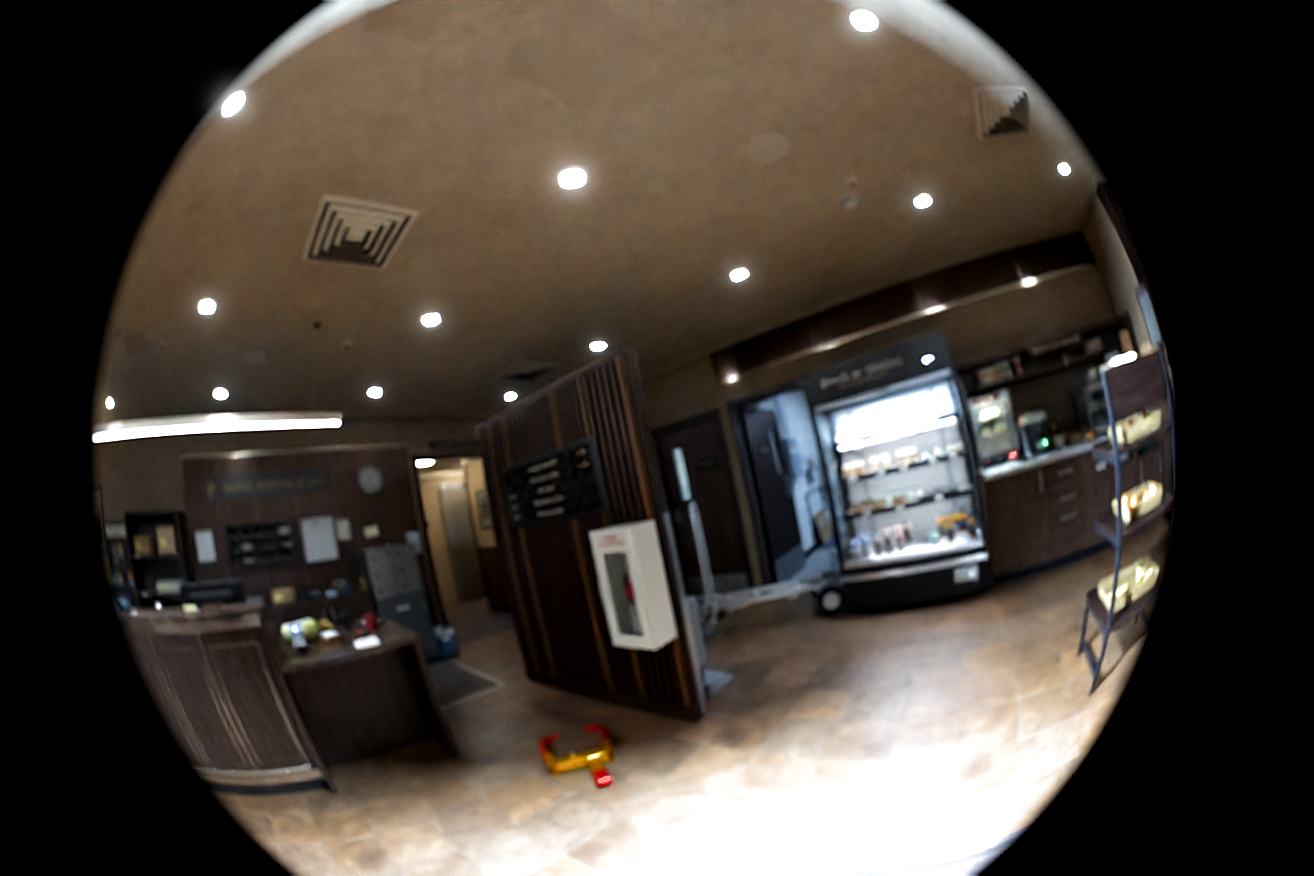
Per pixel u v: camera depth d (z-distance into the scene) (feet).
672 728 6.527
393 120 3.169
